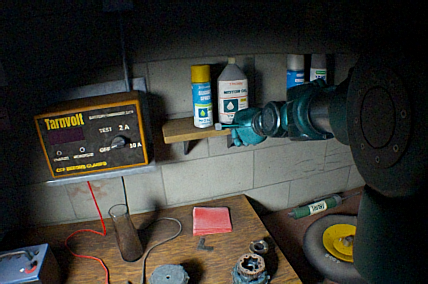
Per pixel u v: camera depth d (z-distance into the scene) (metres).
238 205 1.079
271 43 0.940
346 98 0.207
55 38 0.732
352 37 1.022
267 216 1.232
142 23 0.796
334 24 0.976
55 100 0.792
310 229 1.012
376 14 1.012
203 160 1.047
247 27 0.894
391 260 0.135
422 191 0.112
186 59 0.881
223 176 1.102
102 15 0.750
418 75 0.105
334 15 0.961
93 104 0.692
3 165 0.824
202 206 1.085
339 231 1.001
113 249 0.851
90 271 0.751
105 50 0.795
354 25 1.002
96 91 0.823
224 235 0.913
